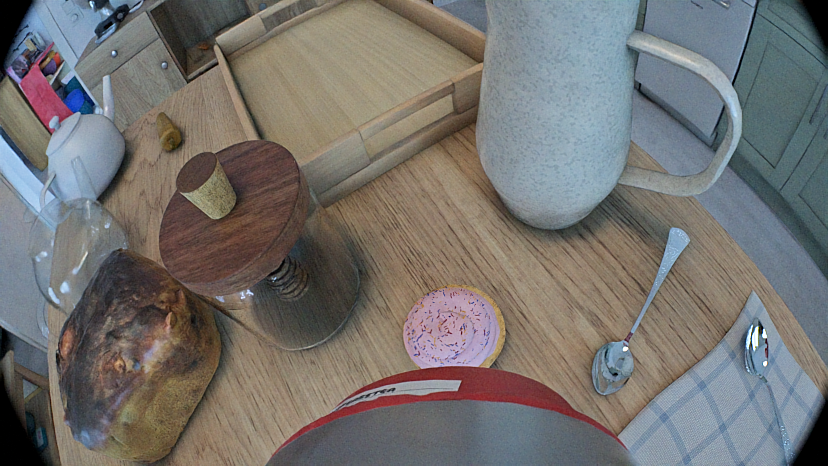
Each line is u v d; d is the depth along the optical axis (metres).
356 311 0.290
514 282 0.281
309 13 0.558
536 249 0.292
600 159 0.216
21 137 2.153
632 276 0.265
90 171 0.393
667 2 1.099
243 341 0.290
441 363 0.214
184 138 0.462
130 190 0.431
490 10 0.183
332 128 0.394
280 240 0.193
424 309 0.225
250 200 0.207
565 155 0.213
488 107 0.230
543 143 0.213
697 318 0.235
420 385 0.089
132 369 0.201
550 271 0.281
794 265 1.008
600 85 0.180
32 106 2.060
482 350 0.219
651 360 0.229
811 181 0.853
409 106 0.320
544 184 0.234
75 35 1.223
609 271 0.271
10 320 1.069
